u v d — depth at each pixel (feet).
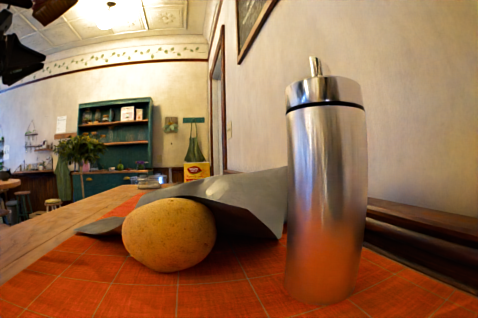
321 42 1.272
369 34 0.824
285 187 1.097
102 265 0.575
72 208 1.375
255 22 2.558
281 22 1.842
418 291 0.330
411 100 0.671
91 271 0.521
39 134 8.479
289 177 0.474
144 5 6.704
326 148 0.387
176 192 1.284
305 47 1.494
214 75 8.178
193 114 10.344
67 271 0.482
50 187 8.723
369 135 0.971
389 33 0.692
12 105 7.781
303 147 0.419
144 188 2.685
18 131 8.045
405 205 0.724
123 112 8.937
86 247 0.697
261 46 2.503
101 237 0.834
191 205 0.593
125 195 2.140
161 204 0.575
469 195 0.414
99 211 1.351
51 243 0.667
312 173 0.406
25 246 0.565
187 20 8.410
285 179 1.124
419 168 0.665
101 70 9.195
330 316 0.350
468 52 0.328
